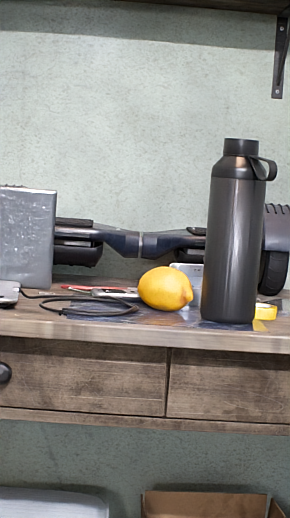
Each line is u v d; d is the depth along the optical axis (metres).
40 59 1.877
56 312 1.420
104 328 1.336
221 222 1.416
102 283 1.809
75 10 1.869
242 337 1.346
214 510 1.781
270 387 1.405
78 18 1.871
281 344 1.350
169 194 1.917
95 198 1.912
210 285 1.434
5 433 1.957
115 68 1.885
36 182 1.903
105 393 1.395
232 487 1.991
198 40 1.886
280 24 1.887
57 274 1.898
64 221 1.743
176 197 1.919
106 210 1.915
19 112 1.886
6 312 1.383
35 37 1.871
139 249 1.791
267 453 1.986
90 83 1.886
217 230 1.421
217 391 1.402
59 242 1.750
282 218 1.746
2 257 1.639
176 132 1.904
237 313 1.425
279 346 1.350
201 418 1.405
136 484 1.981
